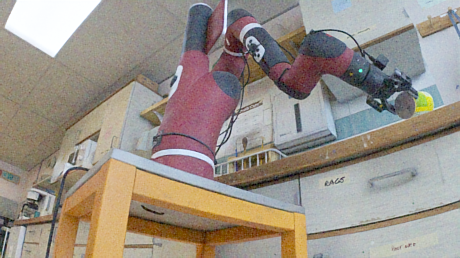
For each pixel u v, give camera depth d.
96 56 2.425
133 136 2.174
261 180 0.765
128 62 2.490
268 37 0.890
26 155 4.559
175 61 2.469
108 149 2.119
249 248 0.703
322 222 0.610
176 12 2.018
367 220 0.542
